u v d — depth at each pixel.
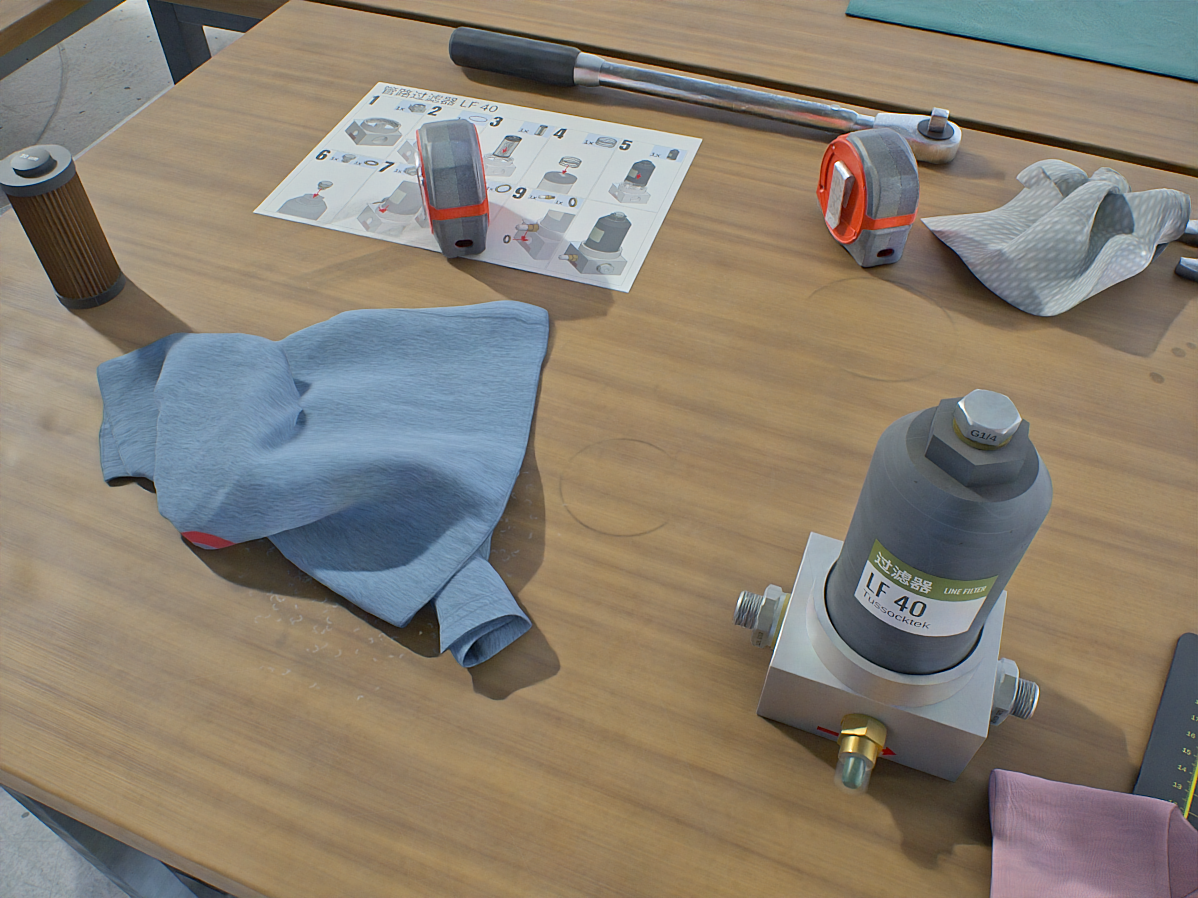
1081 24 0.947
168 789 0.441
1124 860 0.411
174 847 0.424
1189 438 0.588
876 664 0.413
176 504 0.518
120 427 0.580
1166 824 0.414
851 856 0.424
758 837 0.429
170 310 0.661
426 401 0.591
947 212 0.741
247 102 0.844
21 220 0.612
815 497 0.556
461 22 0.950
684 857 0.423
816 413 0.600
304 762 0.451
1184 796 0.438
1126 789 0.443
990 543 0.340
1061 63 0.902
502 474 0.543
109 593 0.511
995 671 0.430
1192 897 0.395
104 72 2.602
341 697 0.473
